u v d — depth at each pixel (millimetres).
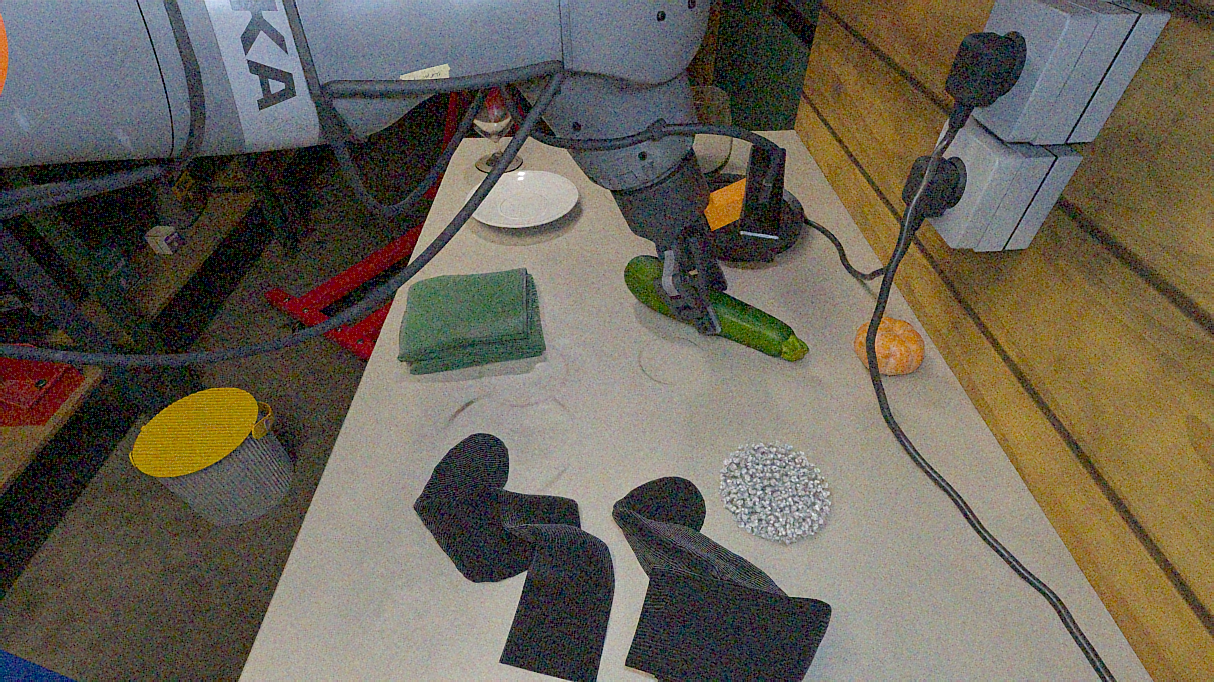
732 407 487
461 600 370
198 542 1352
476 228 705
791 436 463
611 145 367
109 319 1555
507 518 390
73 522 1395
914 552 390
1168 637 319
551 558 359
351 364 1788
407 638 353
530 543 394
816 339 548
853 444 457
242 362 1801
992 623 355
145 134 229
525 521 397
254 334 1898
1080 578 375
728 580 332
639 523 365
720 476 418
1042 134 353
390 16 246
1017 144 378
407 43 255
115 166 1955
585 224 708
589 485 432
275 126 259
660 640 321
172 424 1300
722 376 514
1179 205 306
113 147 226
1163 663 322
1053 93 335
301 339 321
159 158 278
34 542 1357
